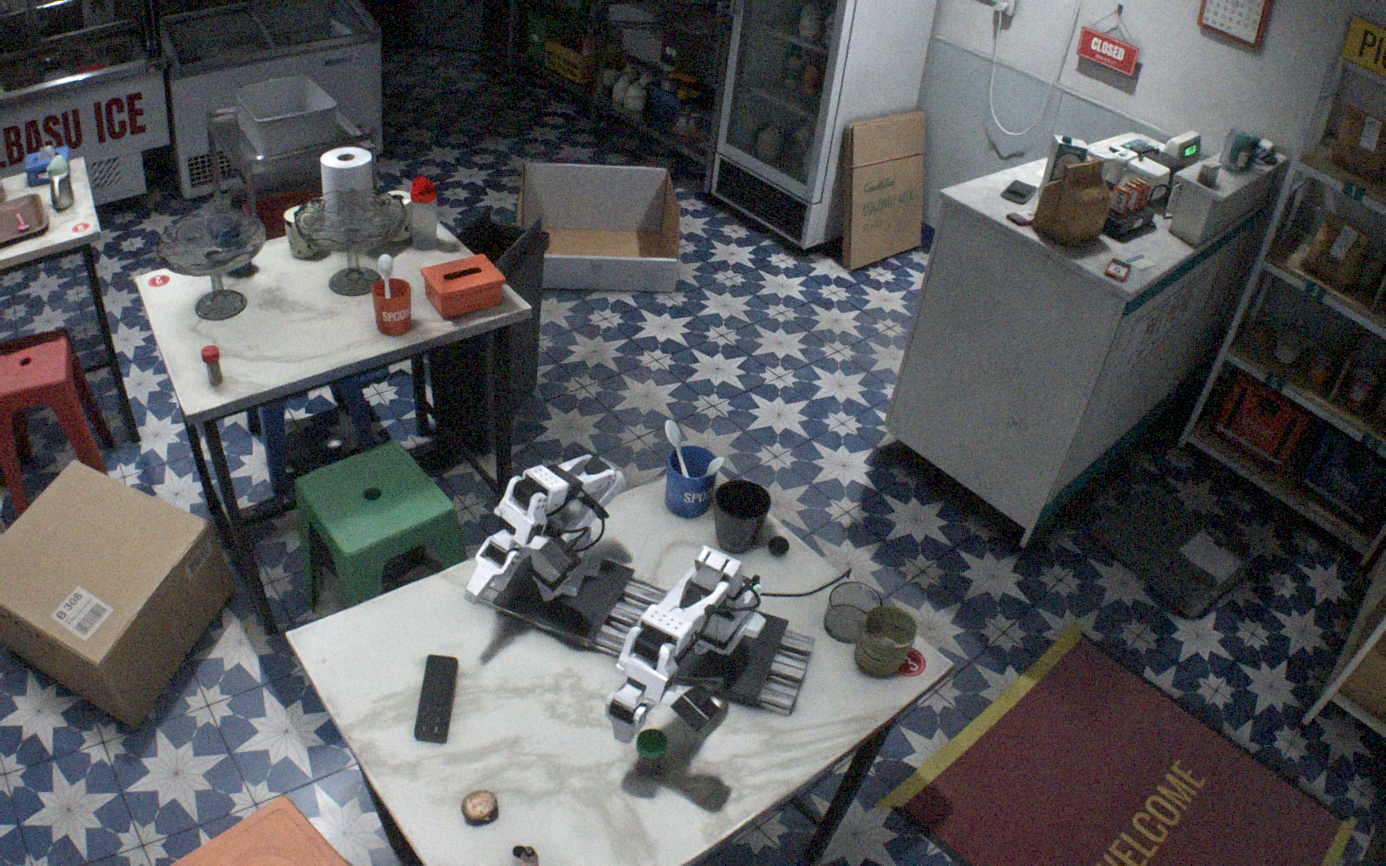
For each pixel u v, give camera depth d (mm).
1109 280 2108
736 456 2796
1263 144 2726
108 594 1652
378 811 1422
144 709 1649
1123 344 2241
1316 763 1792
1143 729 1948
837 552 2478
